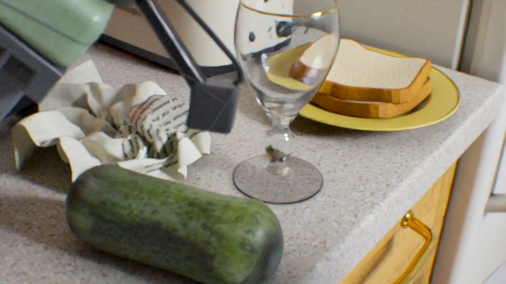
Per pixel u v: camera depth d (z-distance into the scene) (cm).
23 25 26.4
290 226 42.3
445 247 78.1
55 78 27.8
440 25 67.6
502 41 63.7
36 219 42.2
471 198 73.2
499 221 88.7
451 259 78.1
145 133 46.2
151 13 29.9
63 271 37.7
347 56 61.0
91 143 47.6
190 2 59.5
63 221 42.1
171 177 46.2
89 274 37.5
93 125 51.5
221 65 62.3
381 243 58.3
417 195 50.7
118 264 38.4
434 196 69.3
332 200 45.1
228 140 52.5
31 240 40.2
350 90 54.6
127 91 54.5
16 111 52.7
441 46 68.4
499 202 74.0
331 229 42.1
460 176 73.0
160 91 54.2
